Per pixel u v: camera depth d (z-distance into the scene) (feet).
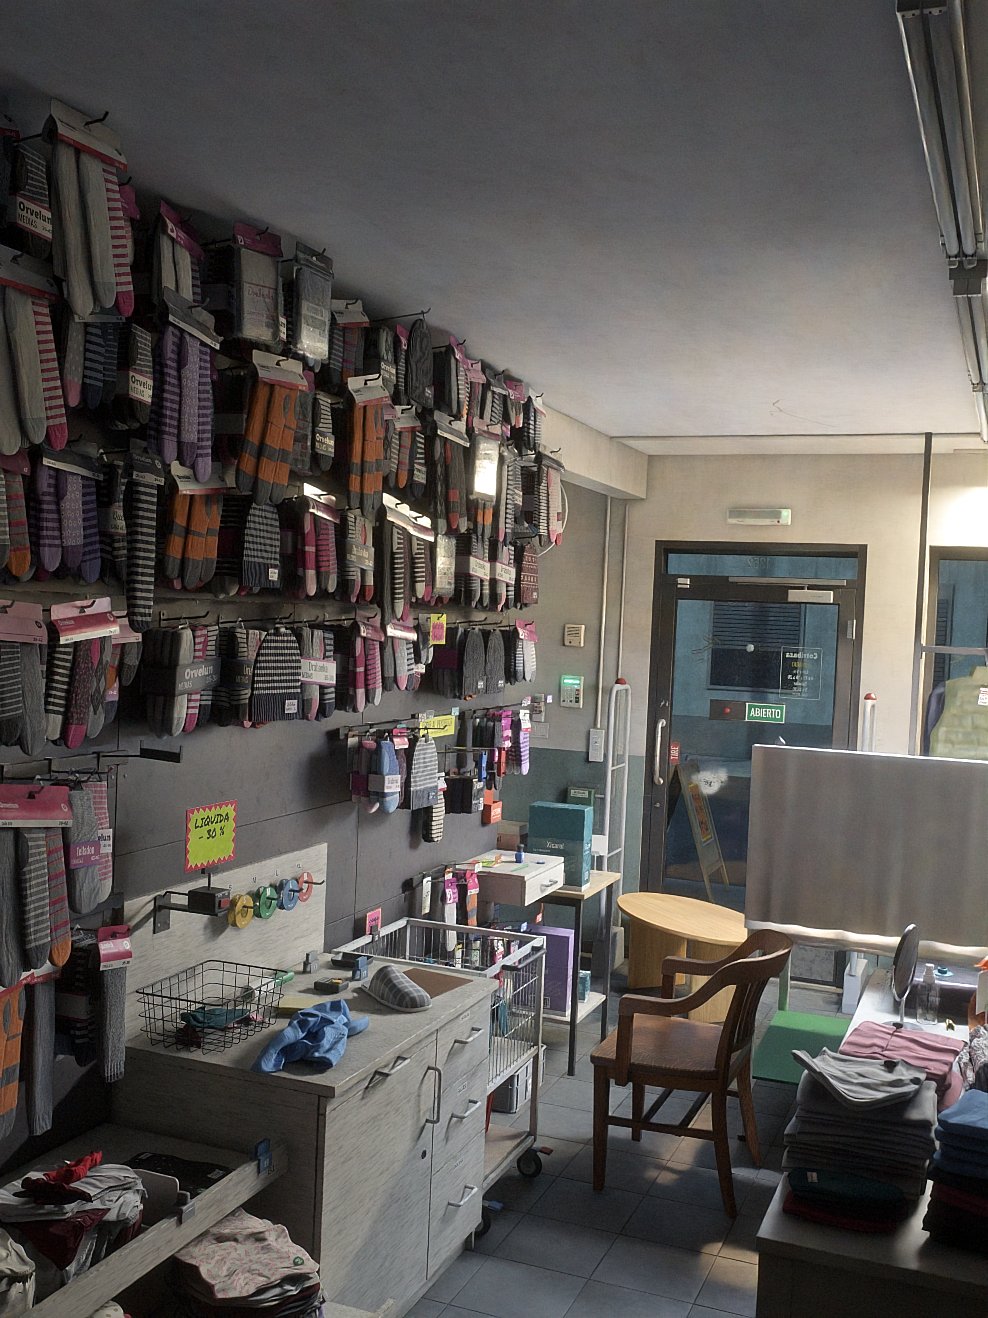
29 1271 7.202
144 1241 8.013
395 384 12.975
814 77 7.068
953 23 6.077
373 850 14.250
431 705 15.462
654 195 9.141
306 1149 9.614
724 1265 12.504
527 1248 12.670
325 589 12.537
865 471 22.039
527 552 16.799
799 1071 15.810
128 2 6.531
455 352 13.734
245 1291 8.230
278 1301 8.309
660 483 23.344
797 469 22.454
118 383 9.163
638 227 9.901
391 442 12.569
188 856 10.174
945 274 10.830
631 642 23.583
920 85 6.484
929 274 10.851
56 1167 8.326
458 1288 11.865
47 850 8.112
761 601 22.758
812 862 15.061
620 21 6.506
